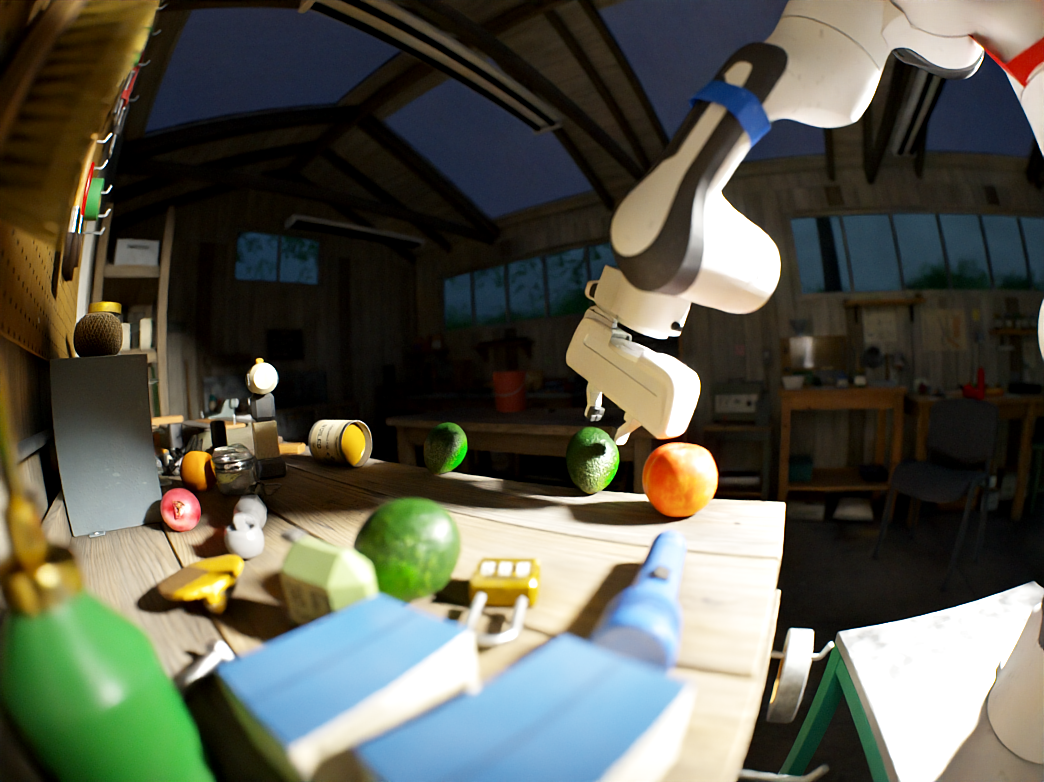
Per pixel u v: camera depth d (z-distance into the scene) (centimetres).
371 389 442.8
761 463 284.8
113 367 34.7
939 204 174.6
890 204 202.3
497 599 26.8
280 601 26.0
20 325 18.4
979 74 84.1
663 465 40.6
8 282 14.2
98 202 41.4
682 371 43.3
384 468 74.6
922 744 12.7
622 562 32.8
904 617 98.2
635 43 193.4
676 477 39.3
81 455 30.5
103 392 33.5
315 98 229.0
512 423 166.7
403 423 204.3
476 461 384.3
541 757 9.0
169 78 113.9
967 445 121.7
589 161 303.4
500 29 186.5
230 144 224.5
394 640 15.6
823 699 31.0
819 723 30.8
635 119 251.9
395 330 470.3
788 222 259.2
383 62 215.4
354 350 425.3
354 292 424.0
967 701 13.3
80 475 30.1
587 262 365.0
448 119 286.0
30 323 21.7
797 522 221.1
